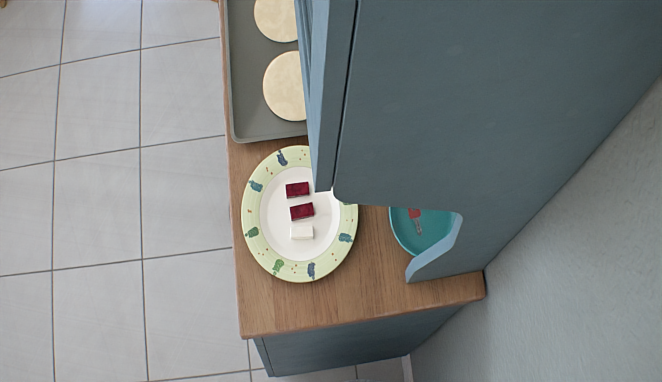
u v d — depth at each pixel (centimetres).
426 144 52.5
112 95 200.8
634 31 40.0
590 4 36.6
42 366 171.8
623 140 55.8
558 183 67.8
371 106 45.0
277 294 98.6
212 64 206.5
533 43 40.2
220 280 184.5
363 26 36.0
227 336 179.6
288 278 97.4
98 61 204.5
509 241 87.5
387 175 57.3
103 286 181.1
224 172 195.0
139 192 191.1
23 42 205.4
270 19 113.2
